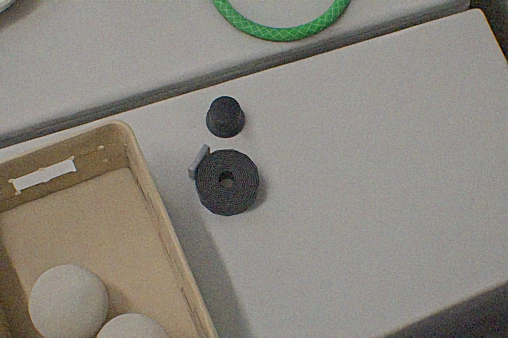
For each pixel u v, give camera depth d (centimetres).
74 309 91.0
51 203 101.3
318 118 105.3
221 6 108.4
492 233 101.2
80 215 100.9
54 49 107.7
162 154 103.7
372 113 105.6
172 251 93.7
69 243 99.8
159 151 103.8
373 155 104.0
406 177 103.2
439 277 99.5
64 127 107.9
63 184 101.0
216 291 98.7
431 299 98.7
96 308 92.0
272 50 108.3
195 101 105.8
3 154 103.5
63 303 90.8
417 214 101.8
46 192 101.0
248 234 100.8
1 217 100.7
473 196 102.5
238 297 98.6
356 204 102.1
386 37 108.8
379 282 99.3
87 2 109.8
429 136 104.8
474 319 27.2
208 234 100.8
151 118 105.1
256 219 101.4
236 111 102.7
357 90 106.5
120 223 100.6
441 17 113.6
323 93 106.3
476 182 103.1
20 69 106.9
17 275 98.6
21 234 100.1
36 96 105.8
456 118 105.5
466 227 101.4
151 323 91.5
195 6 109.8
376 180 103.0
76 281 91.7
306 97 106.2
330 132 104.8
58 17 109.1
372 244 100.6
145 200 99.5
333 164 103.6
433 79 107.1
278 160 103.6
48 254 99.4
